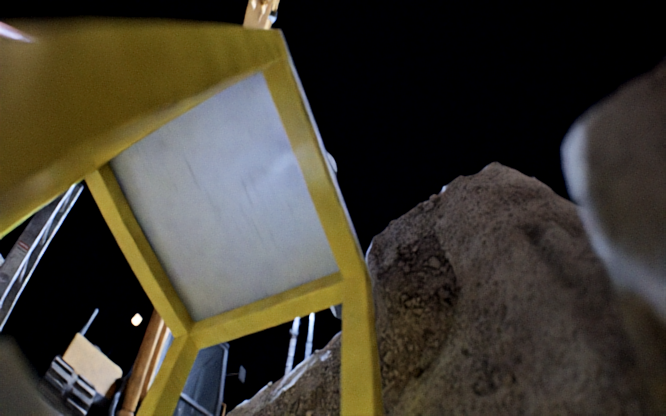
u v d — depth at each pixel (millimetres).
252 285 634
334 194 531
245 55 290
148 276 591
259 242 603
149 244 607
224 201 578
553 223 468
